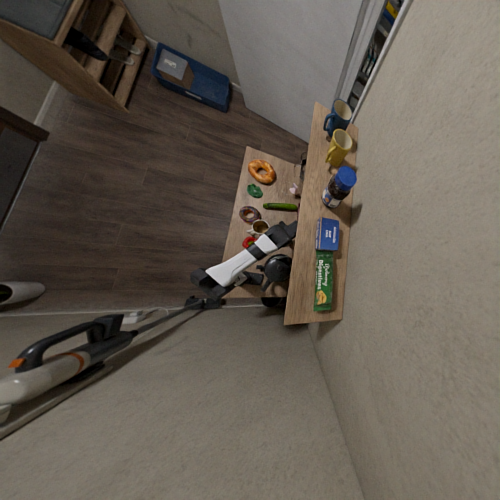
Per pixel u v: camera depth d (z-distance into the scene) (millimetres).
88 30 978
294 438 385
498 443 140
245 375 576
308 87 1302
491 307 157
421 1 344
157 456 328
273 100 1463
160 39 1242
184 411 426
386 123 417
